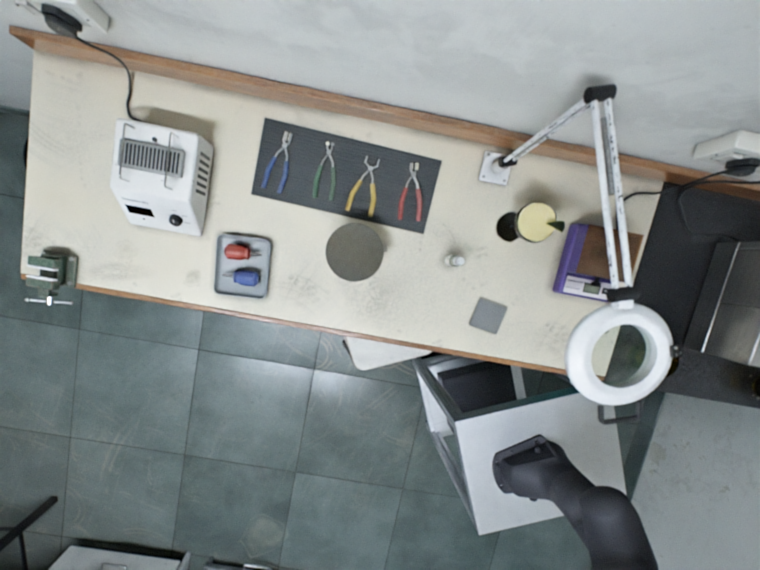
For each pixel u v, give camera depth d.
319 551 2.108
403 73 0.725
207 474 2.018
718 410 1.653
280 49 0.721
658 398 1.942
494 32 0.557
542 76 0.647
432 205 0.977
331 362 1.942
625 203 0.990
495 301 1.021
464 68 0.668
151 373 1.925
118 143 0.827
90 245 0.969
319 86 0.852
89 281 0.983
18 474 1.989
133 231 0.967
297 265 0.992
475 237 0.993
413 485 2.061
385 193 0.967
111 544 2.066
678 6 0.449
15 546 2.053
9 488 2.000
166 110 0.925
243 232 0.975
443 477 2.059
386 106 0.872
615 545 0.787
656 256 1.014
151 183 0.841
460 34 0.577
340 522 2.083
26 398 1.927
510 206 0.983
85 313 1.869
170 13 0.669
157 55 0.849
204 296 0.997
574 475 1.030
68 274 0.967
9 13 0.781
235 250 0.941
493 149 0.960
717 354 0.946
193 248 0.978
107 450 1.982
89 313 1.869
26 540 2.049
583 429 1.185
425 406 1.846
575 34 0.530
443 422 1.850
